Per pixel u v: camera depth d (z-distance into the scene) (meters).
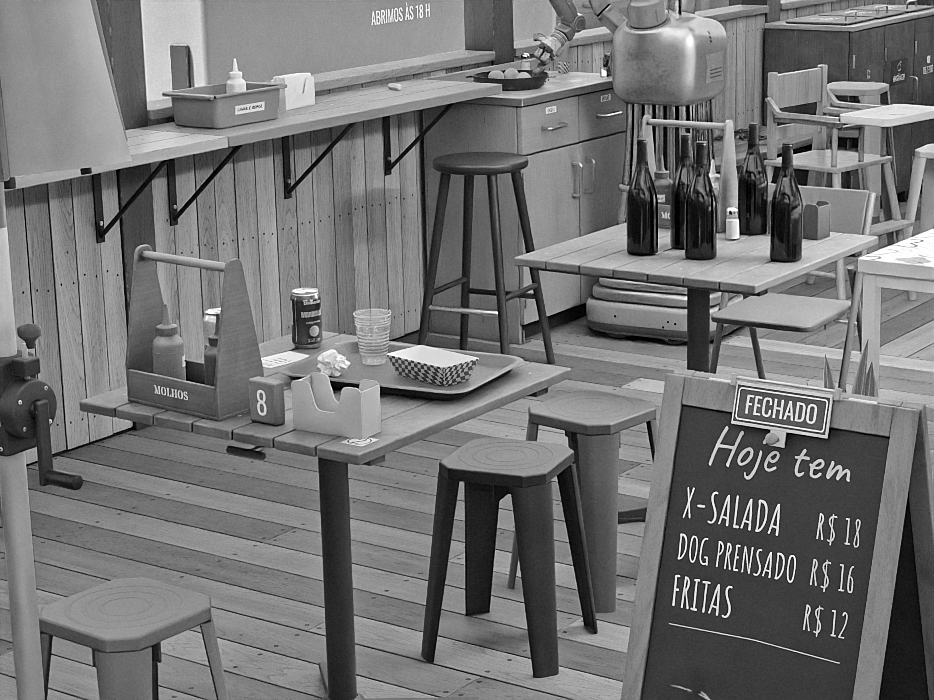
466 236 7.112
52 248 6.067
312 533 5.445
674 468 3.505
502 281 6.812
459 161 6.865
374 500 5.707
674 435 3.501
